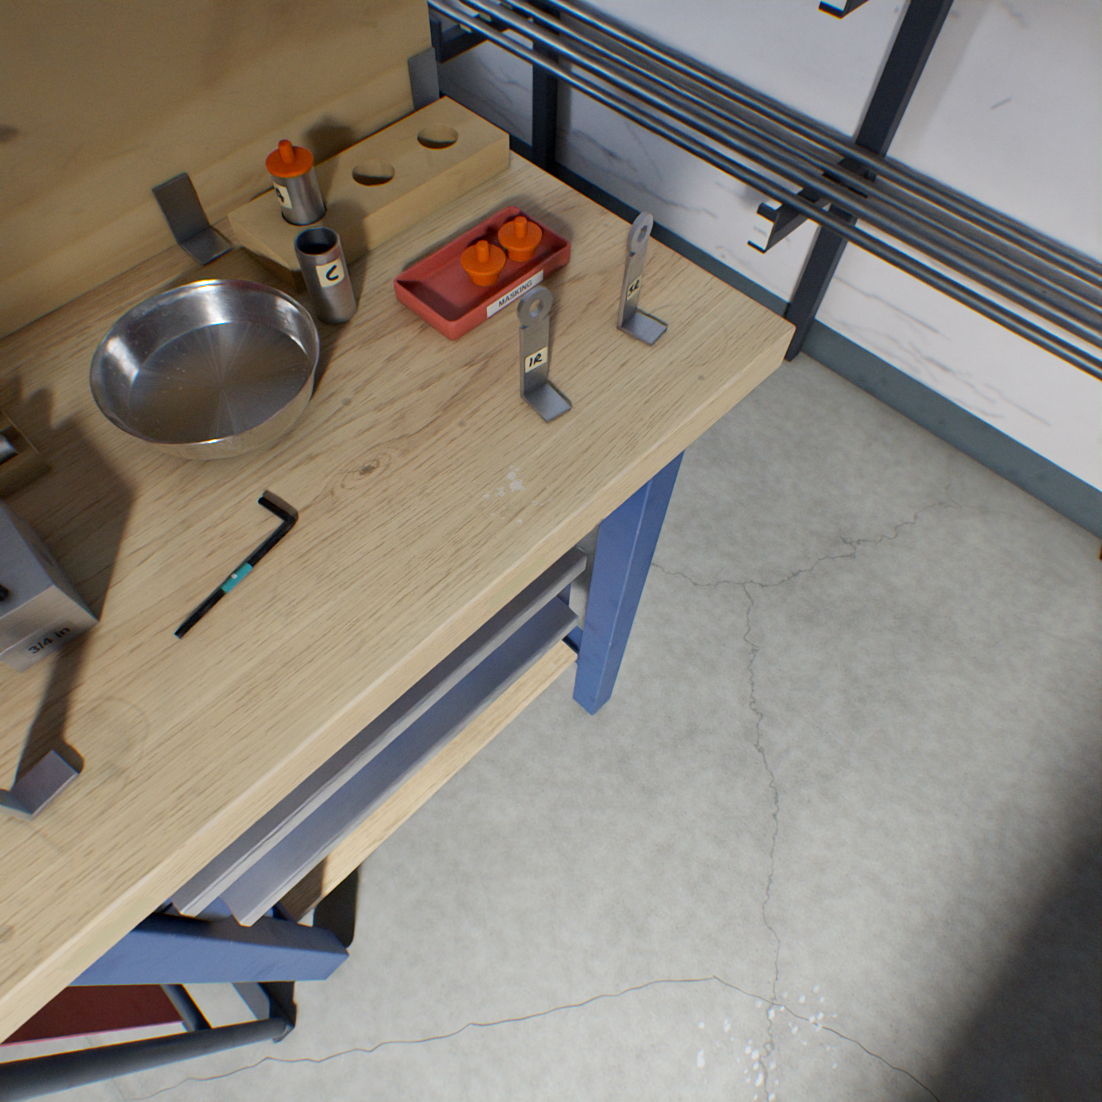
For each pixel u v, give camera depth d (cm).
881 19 123.2
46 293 57.1
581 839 125.7
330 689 43.9
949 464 162.9
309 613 46.2
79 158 52.9
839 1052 111.5
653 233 188.0
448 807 128.1
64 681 44.1
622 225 63.5
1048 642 143.1
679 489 159.6
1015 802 128.9
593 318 58.3
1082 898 121.6
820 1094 109.0
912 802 128.8
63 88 49.6
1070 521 156.0
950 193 124.3
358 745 56.6
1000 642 143.0
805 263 162.5
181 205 59.9
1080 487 149.8
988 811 128.1
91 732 42.6
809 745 133.5
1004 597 147.6
